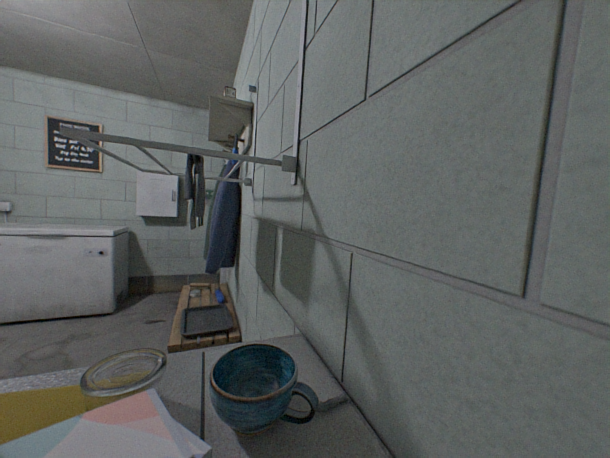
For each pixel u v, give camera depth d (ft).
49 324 7.129
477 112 0.694
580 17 0.516
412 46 0.927
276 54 2.837
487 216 0.660
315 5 1.814
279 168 2.560
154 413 0.745
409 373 0.886
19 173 8.070
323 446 0.944
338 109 1.436
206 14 4.980
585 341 0.487
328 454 0.915
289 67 2.356
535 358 0.557
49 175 8.360
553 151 0.547
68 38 6.099
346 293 1.288
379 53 1.106
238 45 5.874
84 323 7.307
